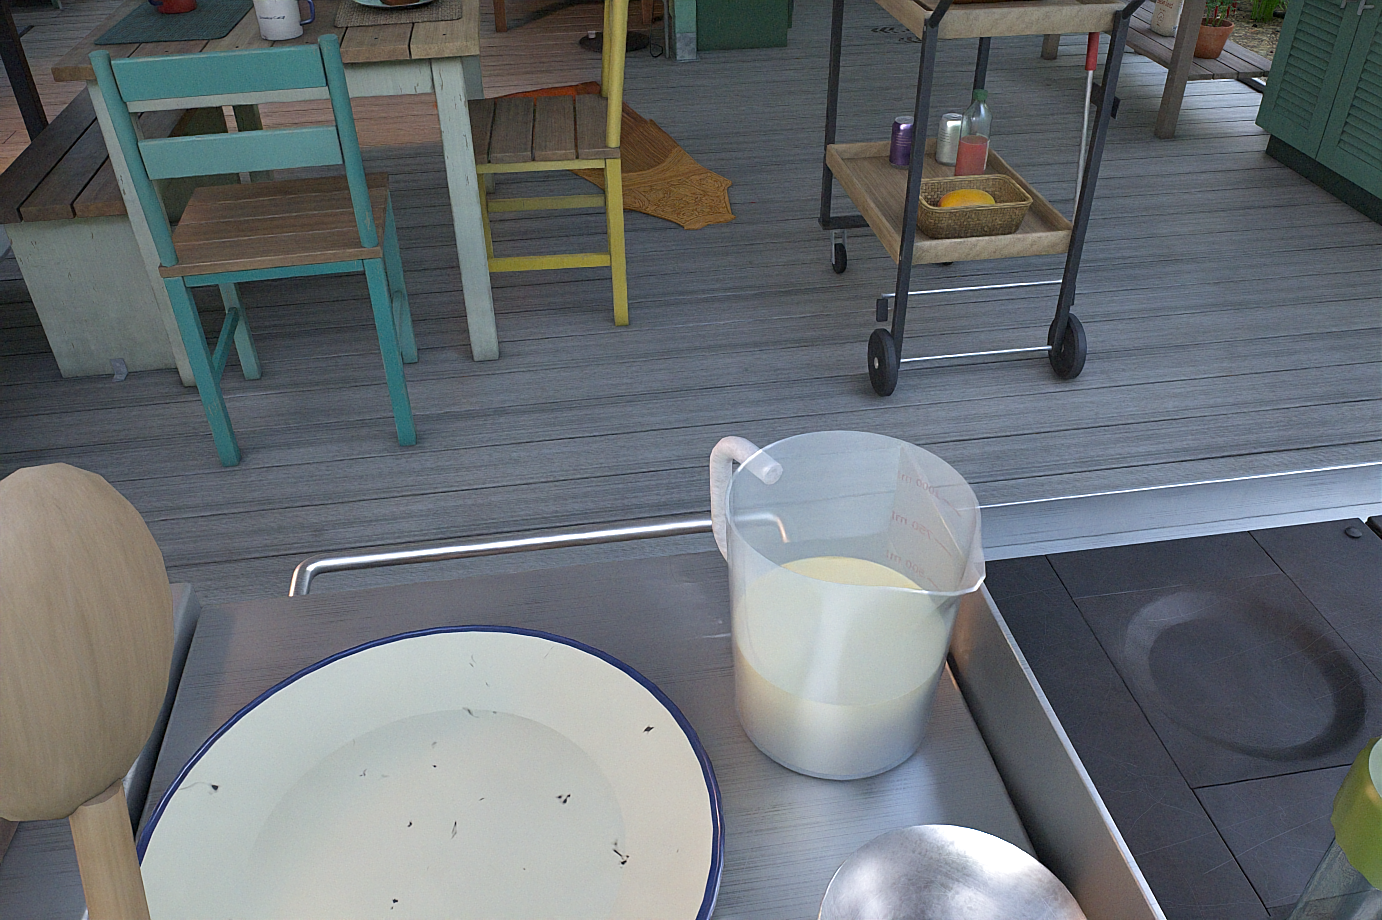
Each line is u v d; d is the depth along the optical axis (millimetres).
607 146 2453
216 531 2081
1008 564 645
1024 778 507
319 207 2197
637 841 489
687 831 482
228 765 514
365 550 676
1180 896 469
